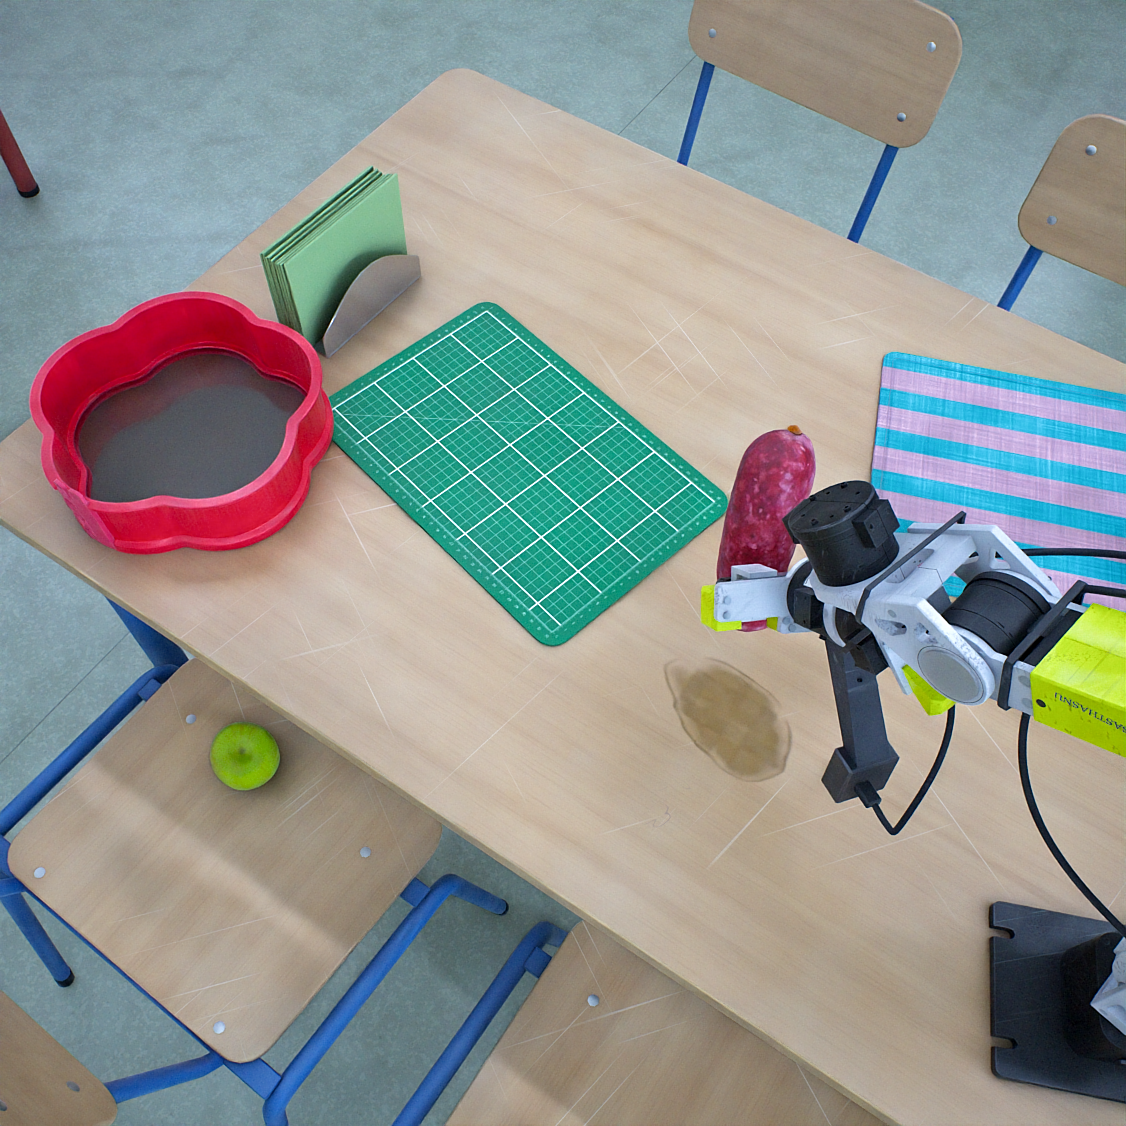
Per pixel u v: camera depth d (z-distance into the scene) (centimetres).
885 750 75.4
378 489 101.6
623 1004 107.3
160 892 111.4
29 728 168.3
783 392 109.2
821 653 94.3
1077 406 109.0
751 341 112.5
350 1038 147.2
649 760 88.8
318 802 116.8
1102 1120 76.3
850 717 74.4
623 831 85.7
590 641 94.2
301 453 100.0
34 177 231.3
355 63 254.5
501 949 153.7
